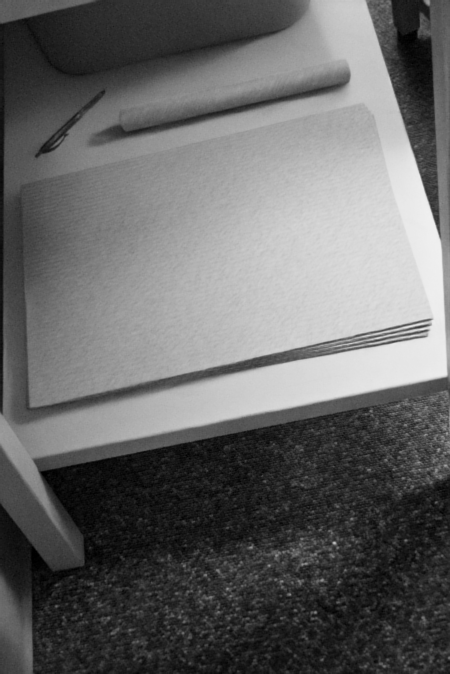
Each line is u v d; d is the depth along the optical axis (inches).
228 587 49.99
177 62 59.35
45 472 55.36
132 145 56.30
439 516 50.04
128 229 52.14
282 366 46.80
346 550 49.94
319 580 49.36
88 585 51.35
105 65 59.47
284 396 45.92
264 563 50.33
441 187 35.07
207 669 47.99
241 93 55.49
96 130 57.46
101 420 46.95
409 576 48.68
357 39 57.70
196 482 53.41
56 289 50.83
